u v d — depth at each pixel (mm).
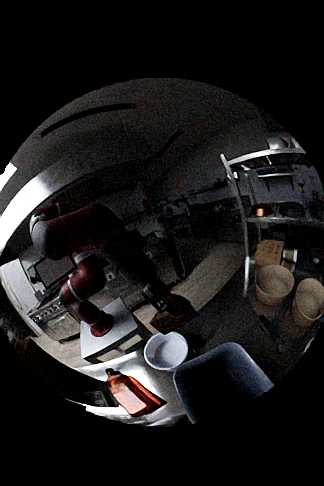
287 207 288
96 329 471
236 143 1131
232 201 2050
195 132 1303
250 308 255
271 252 340
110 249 205
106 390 97
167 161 2784
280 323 129
